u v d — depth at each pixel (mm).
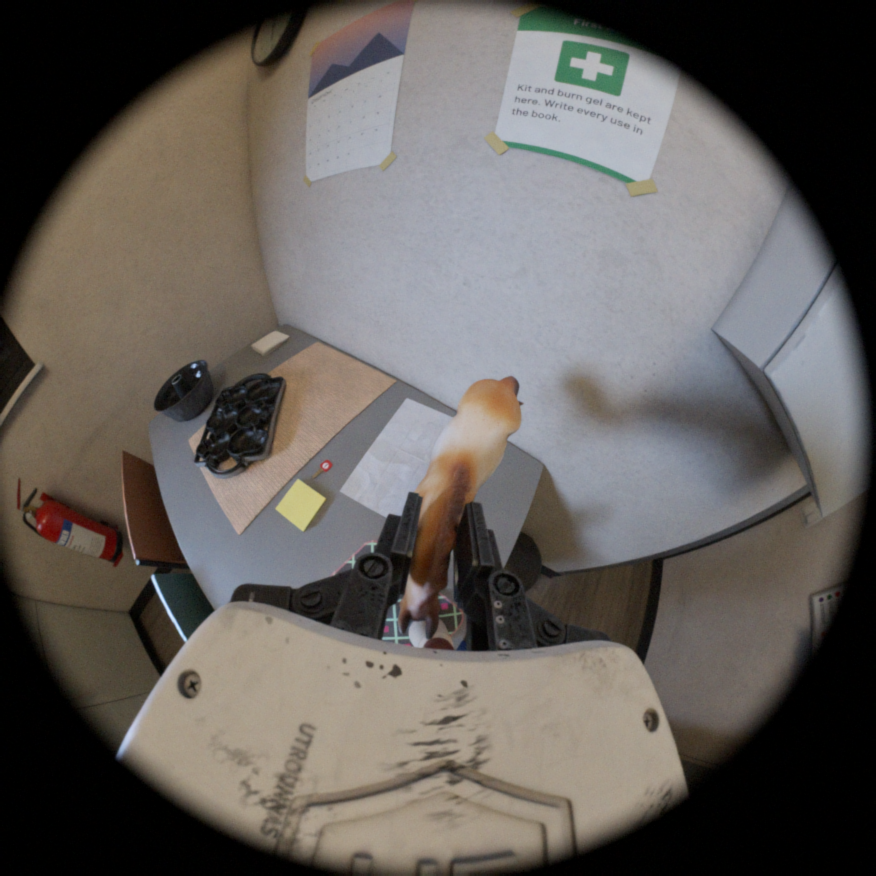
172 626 394
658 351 192
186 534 259
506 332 339
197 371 451
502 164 139
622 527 438
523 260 237
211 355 572
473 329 371
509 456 484
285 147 168
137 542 176
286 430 444
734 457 145
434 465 139
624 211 106
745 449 122
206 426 381
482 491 426
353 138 151
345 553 325
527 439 472
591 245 167
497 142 113
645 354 210
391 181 216
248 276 527
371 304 456
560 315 264
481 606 57
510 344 350
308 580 285
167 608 135
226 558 265
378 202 257
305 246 407
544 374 348
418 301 389
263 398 457
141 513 232
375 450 450
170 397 389
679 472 253
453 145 137
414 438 480
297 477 389
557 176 120
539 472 468
